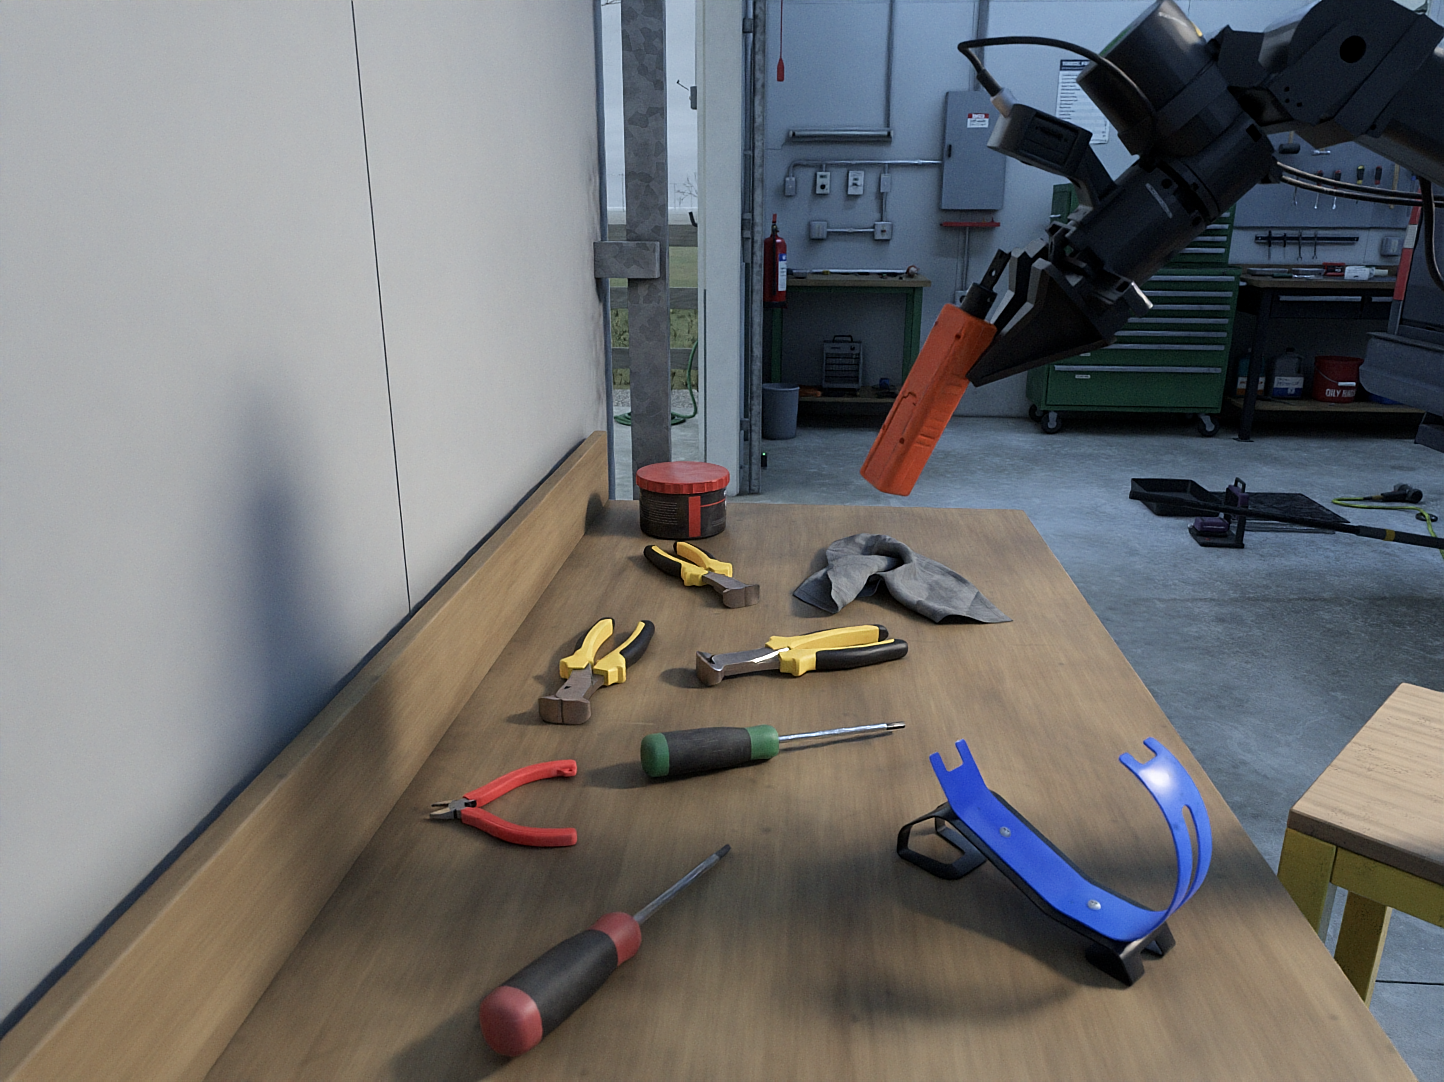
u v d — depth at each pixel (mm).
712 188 4526
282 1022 537
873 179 6434
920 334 6696
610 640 1012
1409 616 3511
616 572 1200
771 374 6283
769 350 6801
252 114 583
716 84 4397
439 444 895
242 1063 511
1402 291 3700
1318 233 6332
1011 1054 518
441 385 896
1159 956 587
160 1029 465
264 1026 534
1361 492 5049
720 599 1119
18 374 415
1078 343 619
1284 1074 507
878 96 6289
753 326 4763
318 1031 531
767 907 627
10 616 414
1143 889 644
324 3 664
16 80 409
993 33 6138
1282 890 644
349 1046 522
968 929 608
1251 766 2564
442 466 904
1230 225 5930
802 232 6561
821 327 6730
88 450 457
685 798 742
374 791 694
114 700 479
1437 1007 1789
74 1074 409
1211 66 564
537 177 1189
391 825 709
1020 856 625
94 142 455
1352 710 2851
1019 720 857
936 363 641
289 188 626
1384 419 6635
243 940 533
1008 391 6763
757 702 886
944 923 613
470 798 725
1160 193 587
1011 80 6206
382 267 766
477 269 984
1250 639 3320
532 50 1153
